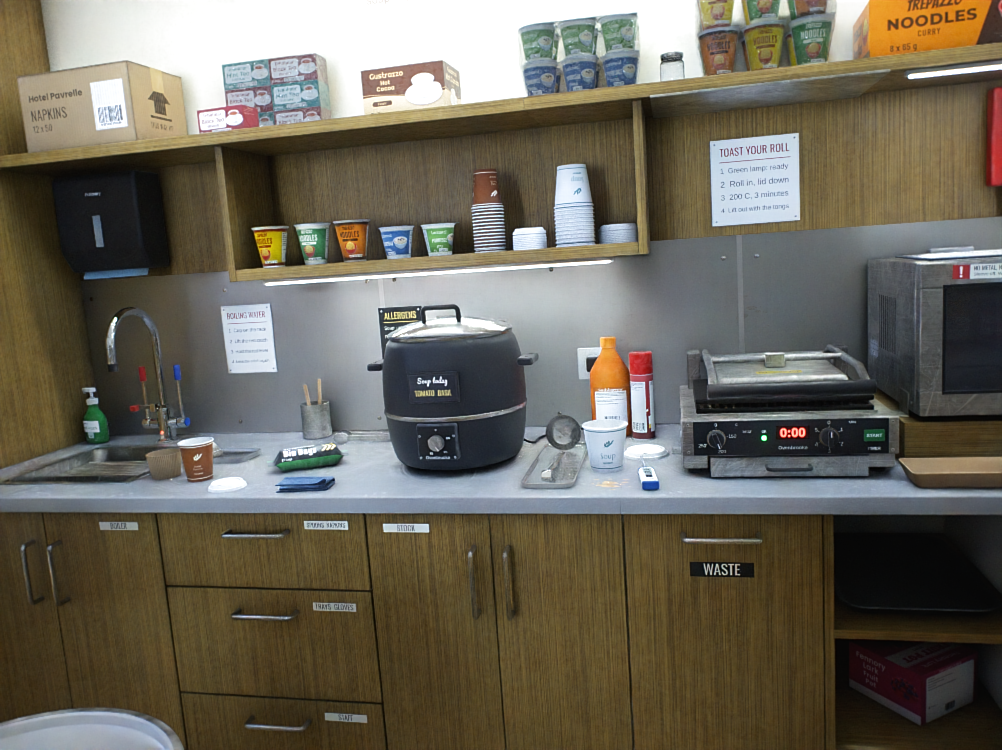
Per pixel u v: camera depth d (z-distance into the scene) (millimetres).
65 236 2257
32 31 2259
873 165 1902
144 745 1158
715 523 1522
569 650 1625
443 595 1665
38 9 2284
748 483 1538
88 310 2416
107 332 2100
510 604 1597
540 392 2159
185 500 1715
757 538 1477
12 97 2181
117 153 2020
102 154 2029
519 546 1613
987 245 1877
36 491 1852
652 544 1554
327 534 1701
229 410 2367
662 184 2010
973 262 1475
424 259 1924
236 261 2041
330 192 2197
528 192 2084
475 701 1688
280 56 2168
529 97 1785
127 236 2215
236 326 2315
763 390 1486
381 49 2107
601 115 1931
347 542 1693
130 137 2021
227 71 2100
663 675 1591
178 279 2336
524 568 1618
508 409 1734
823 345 1988
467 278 2153
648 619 1579
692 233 2013
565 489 1582
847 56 1878
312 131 1903
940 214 1888
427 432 1693
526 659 1648
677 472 1646
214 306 2325
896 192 1901
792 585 1509
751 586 1526
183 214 2301
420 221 2156
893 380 1711
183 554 1784
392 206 2166
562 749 1662
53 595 1832
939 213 1888
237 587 1776
